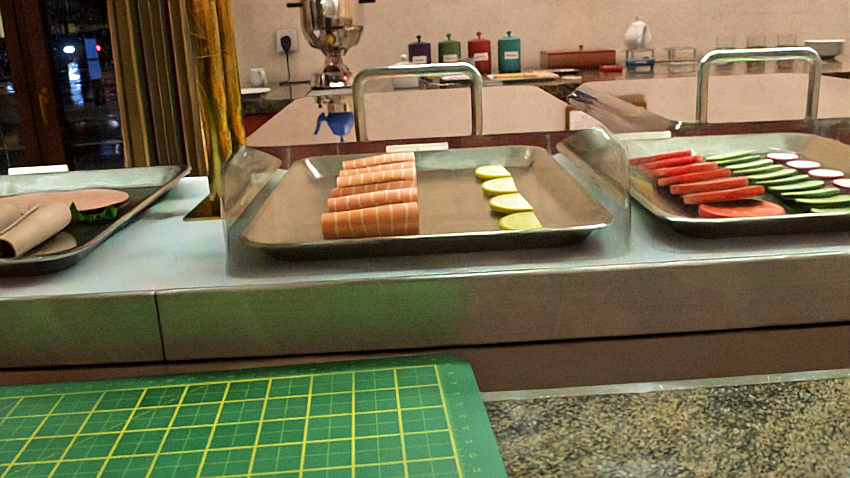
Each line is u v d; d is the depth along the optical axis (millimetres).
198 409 423
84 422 414
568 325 490
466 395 424
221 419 411
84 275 516
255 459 372
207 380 458
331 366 468
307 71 2967
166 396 440
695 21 2938
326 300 481
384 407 416
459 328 489
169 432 400
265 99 2325
